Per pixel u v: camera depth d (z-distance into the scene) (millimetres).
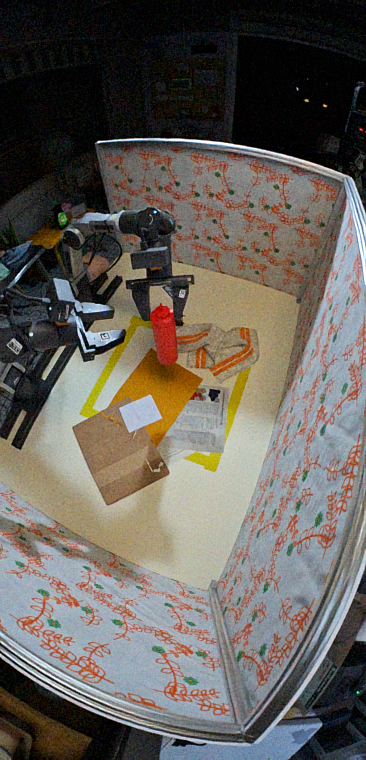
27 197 1957
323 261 727
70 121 2439
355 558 159
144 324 966
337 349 432
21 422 801
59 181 2008
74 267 748
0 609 176
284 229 779
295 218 723
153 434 783
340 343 423
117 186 835
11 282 1211
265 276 1003
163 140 604
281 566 302
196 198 797
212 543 640
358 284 388
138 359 901
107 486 711
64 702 298
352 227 465
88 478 724
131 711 91
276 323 962
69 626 219
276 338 931
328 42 837
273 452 665
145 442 769
